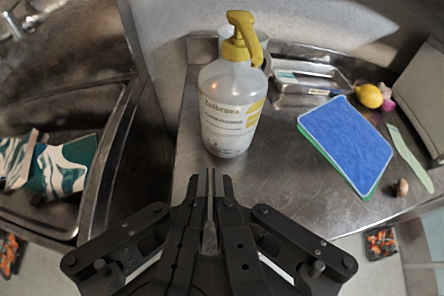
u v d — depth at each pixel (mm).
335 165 287
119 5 267
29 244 770
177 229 62
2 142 438
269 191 264
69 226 379
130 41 353
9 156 427
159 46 436
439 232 483
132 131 398
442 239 446
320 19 353
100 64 382
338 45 414
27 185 365
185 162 292
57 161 420
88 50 338
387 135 341
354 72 468
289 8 341
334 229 222
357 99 419
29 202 373
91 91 431
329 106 381
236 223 72
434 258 457
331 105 384
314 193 259
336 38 395
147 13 346
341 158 294
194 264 53
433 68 240
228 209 81
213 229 230
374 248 790
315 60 450
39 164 413
